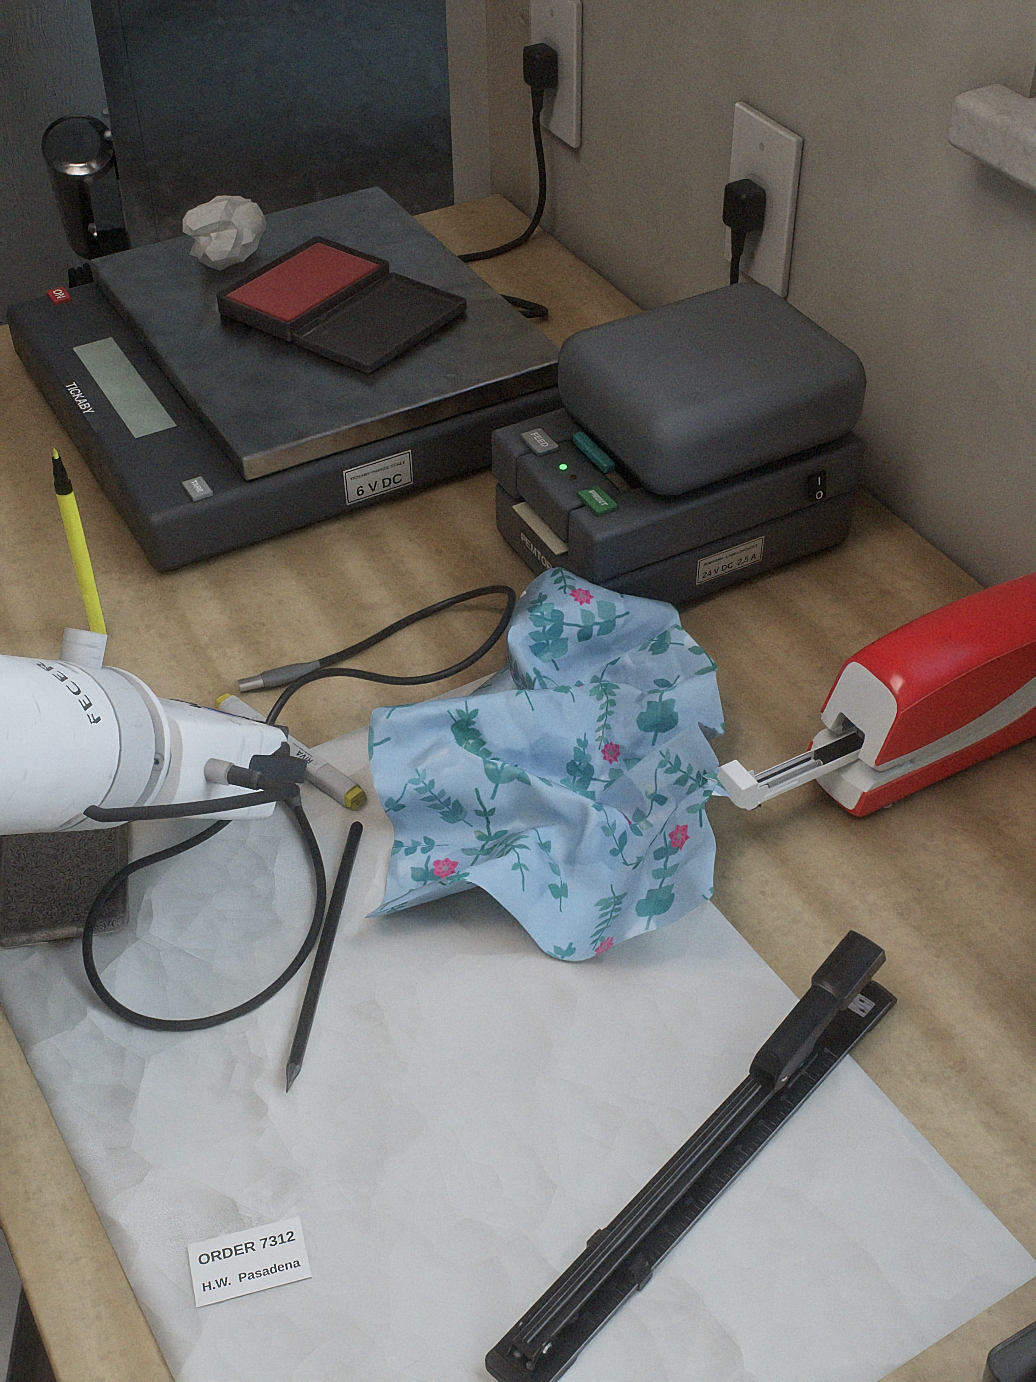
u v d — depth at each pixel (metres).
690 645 0.959
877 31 0.977
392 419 1.095
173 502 1.054
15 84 2.694
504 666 1.000
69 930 0.850
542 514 1.017
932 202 0.986
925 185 0.986
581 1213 0.738
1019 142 0.866
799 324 1.020
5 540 1.110
